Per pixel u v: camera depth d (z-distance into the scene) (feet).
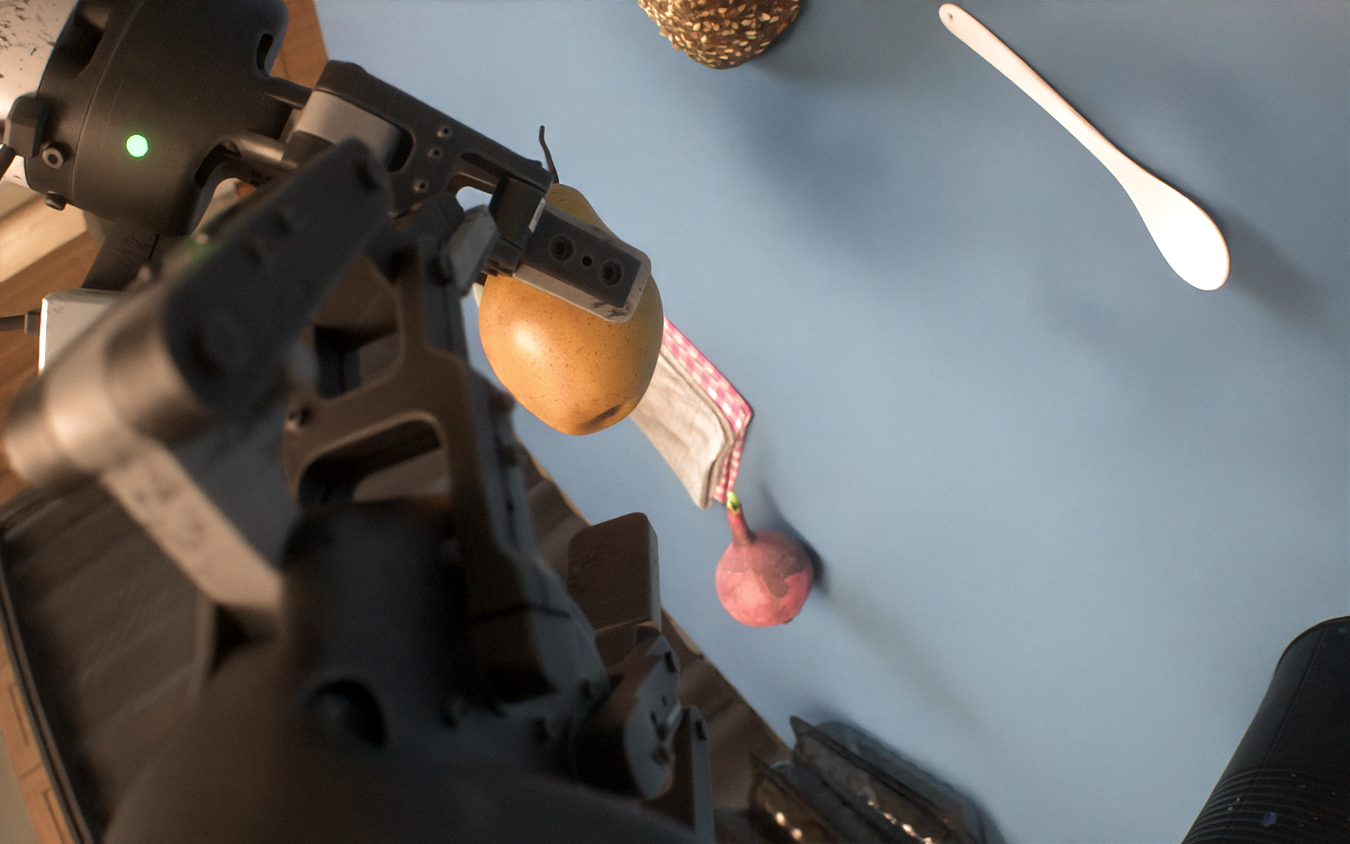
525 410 3.134
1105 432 0.918
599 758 0.312
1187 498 0.851
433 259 0.353
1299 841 0.518
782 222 1.236
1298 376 0.650
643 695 0.383
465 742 0.244
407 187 0.498
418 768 0.173
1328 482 0.666
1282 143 0.553
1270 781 0.604
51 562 3.003
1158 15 0.588
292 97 0.515
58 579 2.989
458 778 0.173
